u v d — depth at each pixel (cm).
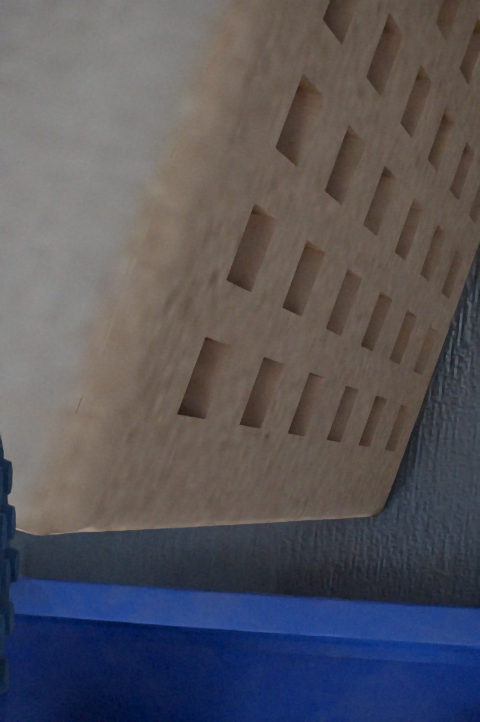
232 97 18.1
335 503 31.0
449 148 30.0
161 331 18.4
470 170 32.7
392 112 25.0
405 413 35.1
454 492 37.6
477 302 38.0
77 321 17.5
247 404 24.0
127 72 17.6
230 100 18.1
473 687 36.5
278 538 38.4
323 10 20.0
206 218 18.5
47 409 17.4
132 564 39.2
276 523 38.5
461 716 36.5
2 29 18.1
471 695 36.5
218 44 17.8
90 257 17.5
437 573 37.4
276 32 18.6
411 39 24.7
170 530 39.1
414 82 25.7
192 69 17.7
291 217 21.7
